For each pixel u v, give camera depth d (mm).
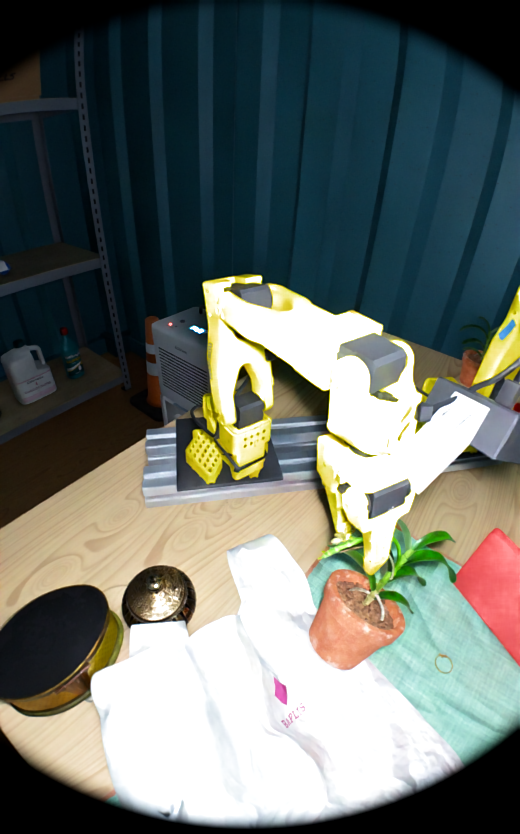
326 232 1117
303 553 430
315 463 492
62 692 261
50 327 1923
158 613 324
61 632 279
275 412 642
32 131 1407
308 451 510
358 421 211
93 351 2169
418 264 1005
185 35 1050
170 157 1405
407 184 895
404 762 249
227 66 1064
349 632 277
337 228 1112
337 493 281
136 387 1958
